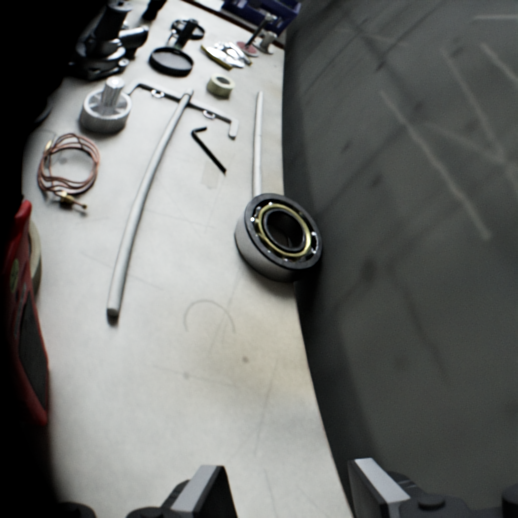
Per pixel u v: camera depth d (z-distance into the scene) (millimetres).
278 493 223
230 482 198
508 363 242
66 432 105
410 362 295
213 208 338
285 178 551
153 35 358
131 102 255
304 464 260
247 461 221
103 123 214
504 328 249
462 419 254
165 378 203
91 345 155
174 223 281
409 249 322
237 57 568
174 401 199
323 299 392
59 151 161
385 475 77
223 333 273
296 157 545
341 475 321
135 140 268
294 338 339
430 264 303
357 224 381
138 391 176
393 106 397
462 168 304
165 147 296
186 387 215
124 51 253
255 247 328
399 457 281
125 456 140
